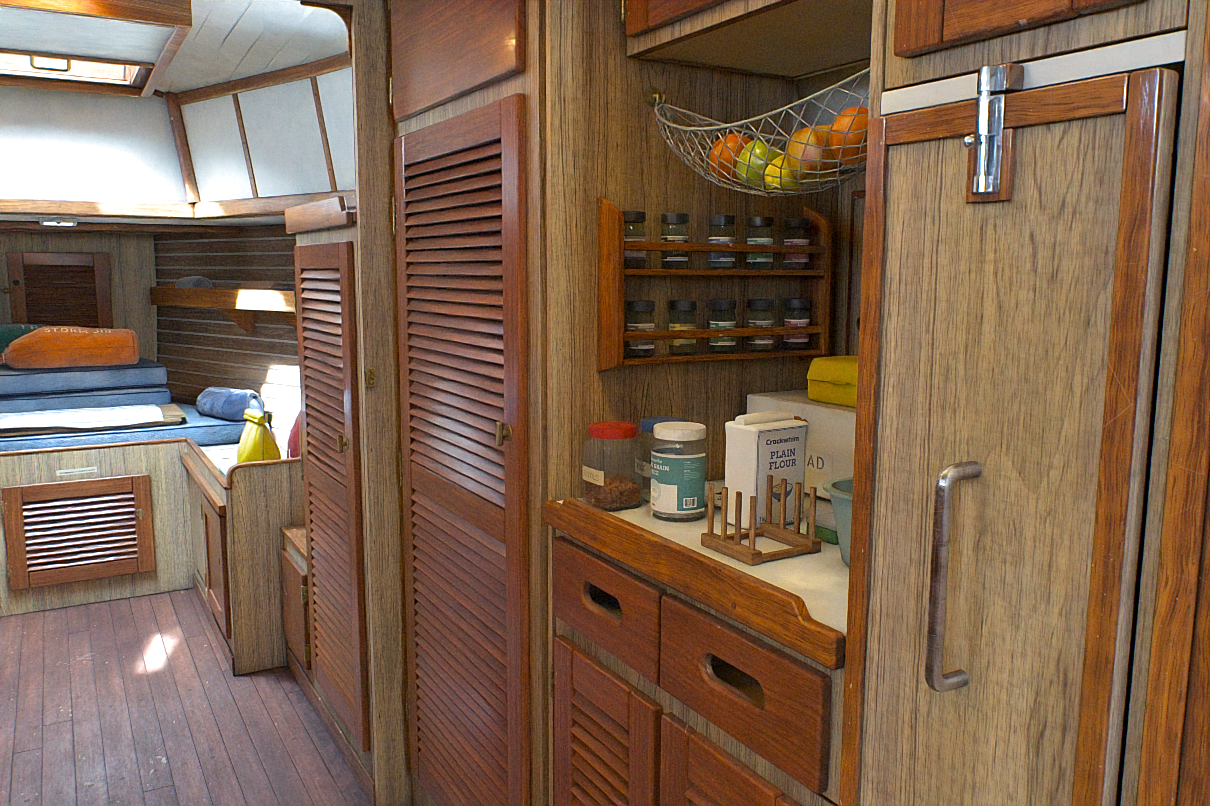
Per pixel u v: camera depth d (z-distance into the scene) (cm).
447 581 189.8
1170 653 65.3
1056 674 72.2
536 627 156.5
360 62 196.9
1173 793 65.8
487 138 156.3
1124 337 65.2
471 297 167.8
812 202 167.9
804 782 98.9
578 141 143.1
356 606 219.1
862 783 91.1
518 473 154.5
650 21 136.0
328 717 255.9
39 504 343.6
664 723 122.0
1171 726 65.5
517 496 155.5
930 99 80.5
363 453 211.4
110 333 390.3
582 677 141.0
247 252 403.1
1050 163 69.8
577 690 142.8
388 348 207.5
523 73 147.0
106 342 386.9
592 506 136.7
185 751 248.4
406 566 209.5
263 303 360.4
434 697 200.1
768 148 113.5
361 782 229.8
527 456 154.6
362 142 199.2
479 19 156.0
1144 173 63.2
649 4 135.9
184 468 368.4
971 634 78.8
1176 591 64.6
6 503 337.9
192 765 241.4
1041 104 69.4
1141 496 66.9
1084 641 70.0
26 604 346.5
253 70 299.9
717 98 154.9
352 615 222.8
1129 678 82.9
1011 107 71.6
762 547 124.4
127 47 255.3
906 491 83.9
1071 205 68.6
